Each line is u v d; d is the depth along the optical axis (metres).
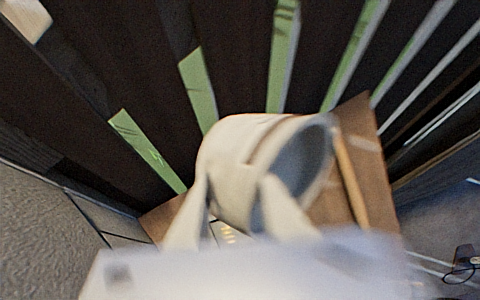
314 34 0.196
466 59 0.315
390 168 0.568
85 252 0.257
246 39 0.180
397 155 0.526
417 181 0.583
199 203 0.076
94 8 0.131
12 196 0.203
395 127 0.465
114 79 0.174
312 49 0.210
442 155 0.464
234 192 0.092
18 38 0.132
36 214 0.218
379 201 0.323
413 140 0.472
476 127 0.481
